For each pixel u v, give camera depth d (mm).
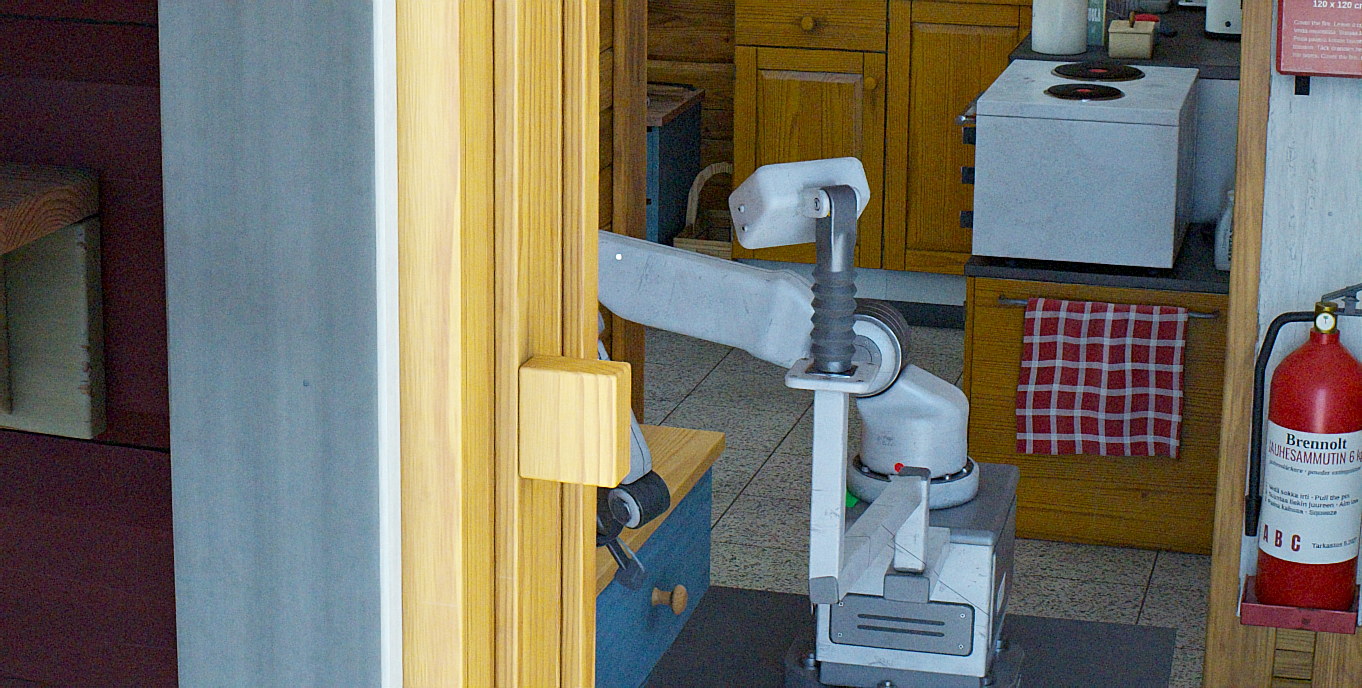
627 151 4213
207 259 1199
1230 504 3888
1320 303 3687
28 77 1247
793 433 5867
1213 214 5402
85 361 1231
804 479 5543
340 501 1190
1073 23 5502
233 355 1201
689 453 3046
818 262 1894
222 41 1180
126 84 1227
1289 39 3701
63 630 1284
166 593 1258
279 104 1174
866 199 1928
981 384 5123
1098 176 4979
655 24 7482
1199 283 4932
